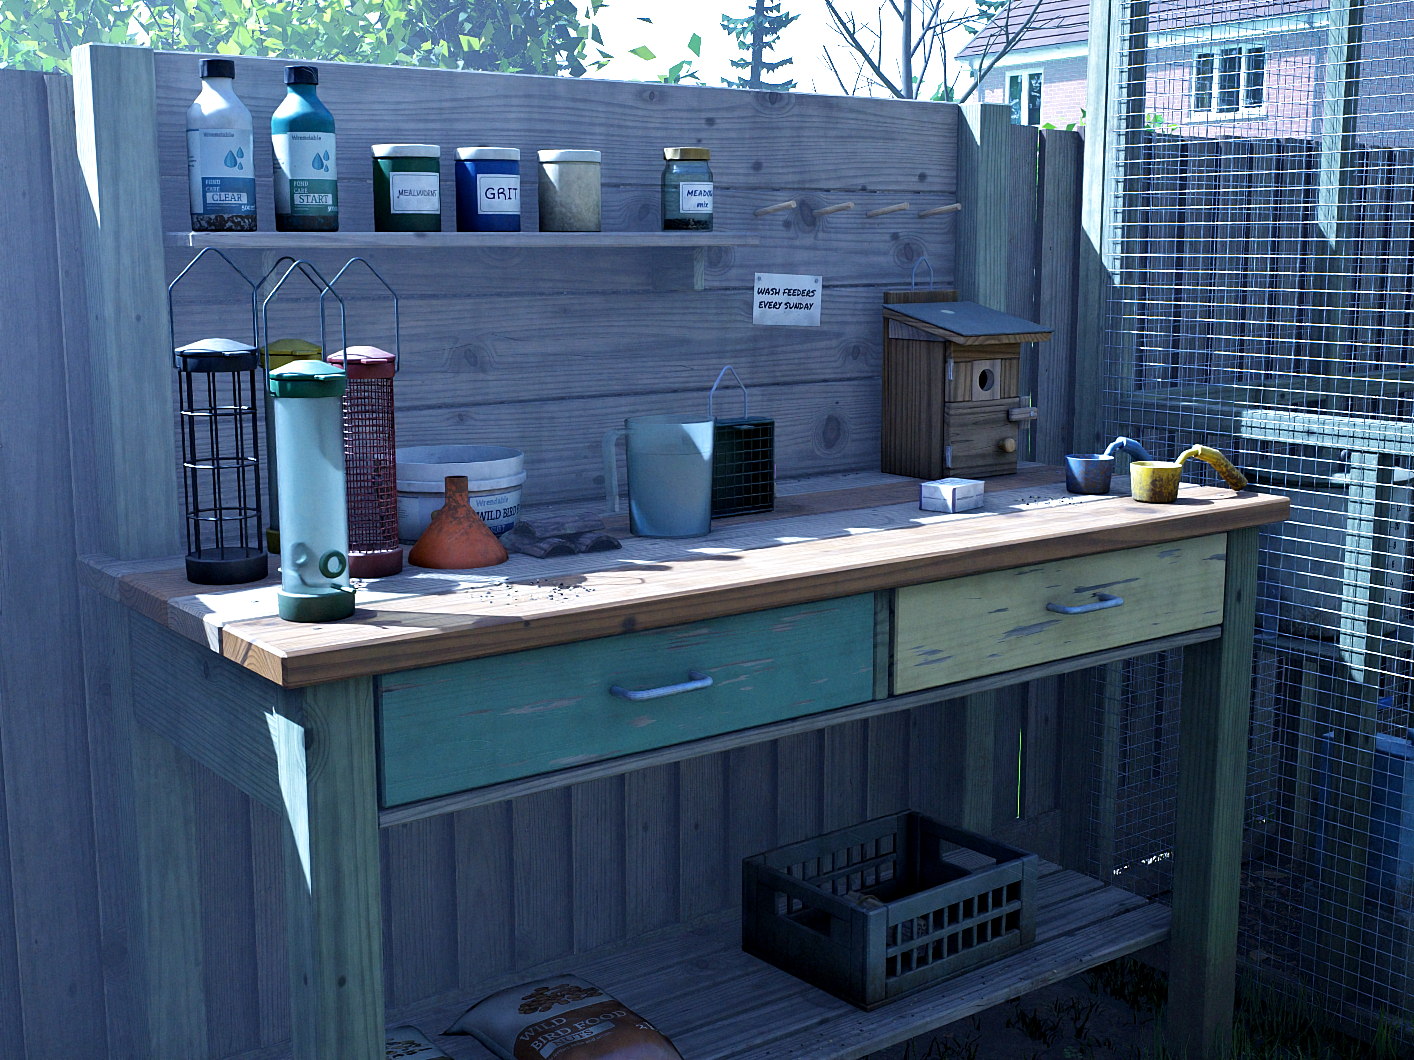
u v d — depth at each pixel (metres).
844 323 2.588
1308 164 3.392
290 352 1.912
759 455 2.262
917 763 2.927
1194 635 2.337
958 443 2.518
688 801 2.627
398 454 2.119
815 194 2.520
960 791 2.829
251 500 2.051
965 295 2.704
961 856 2.799
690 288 2.291
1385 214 3.582
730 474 2.250
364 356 1.781
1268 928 3.001
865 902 2.450
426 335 2.163
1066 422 3.060
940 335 2.474
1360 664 2.508
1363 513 2.479
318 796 1.557
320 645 1.517
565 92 2.239
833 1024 2.201
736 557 1.933
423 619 1.620
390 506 1.824
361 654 1.533
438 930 2.395
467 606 1.677
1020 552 2.050
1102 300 2.824
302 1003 1.615
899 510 2.266
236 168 1.874
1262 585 2.979
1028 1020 2.695
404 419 2.161
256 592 1.745
